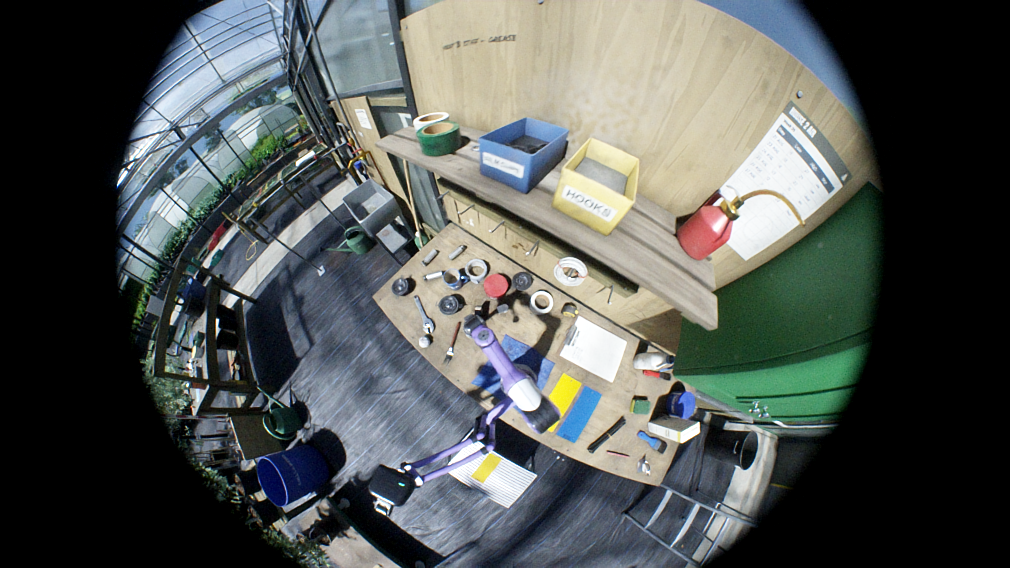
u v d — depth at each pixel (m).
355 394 1.014
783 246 0.116
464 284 0.856
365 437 0.797
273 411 0.515
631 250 0.233
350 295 1.575
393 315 0.743
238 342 0.715
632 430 0.429
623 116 0.242
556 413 0.226
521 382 0.279
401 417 0.975
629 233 0.258
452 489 0.631
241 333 0.790
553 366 0.639
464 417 1.037
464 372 0.623
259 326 1.105
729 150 0.145
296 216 2.291
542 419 0.221
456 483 0.671
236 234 1.987
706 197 0.218
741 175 0.147
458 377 0.609
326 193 2.644
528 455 0.846
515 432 0.972
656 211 0.289
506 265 0.923
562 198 0.251
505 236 0.804
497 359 0.324
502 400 0.512
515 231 0.685
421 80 0.427
